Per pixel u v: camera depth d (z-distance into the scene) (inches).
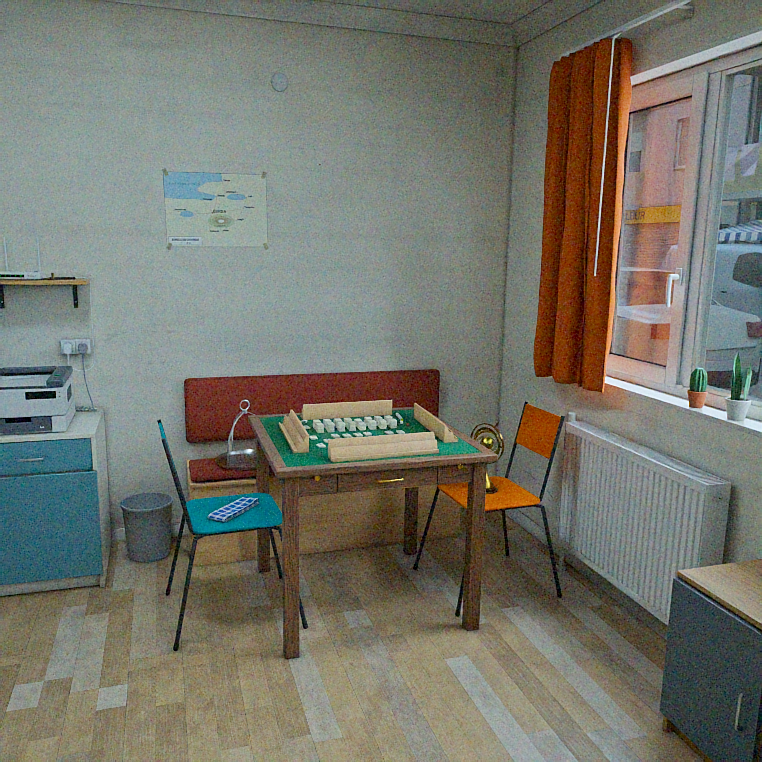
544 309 130.55
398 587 127.16
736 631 76.85
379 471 103.82
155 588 125.21
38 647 106.42
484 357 161.68
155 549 135.39
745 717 76.11
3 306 130.37
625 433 120.24
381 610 119.02
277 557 127.97
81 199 131.07
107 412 139.43
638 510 109.71
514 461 159.12
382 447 105.50
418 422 126.54
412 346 155.96
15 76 124.38
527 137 147.97
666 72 112.17
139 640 108.77
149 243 135.97
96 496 121.29
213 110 134.98
